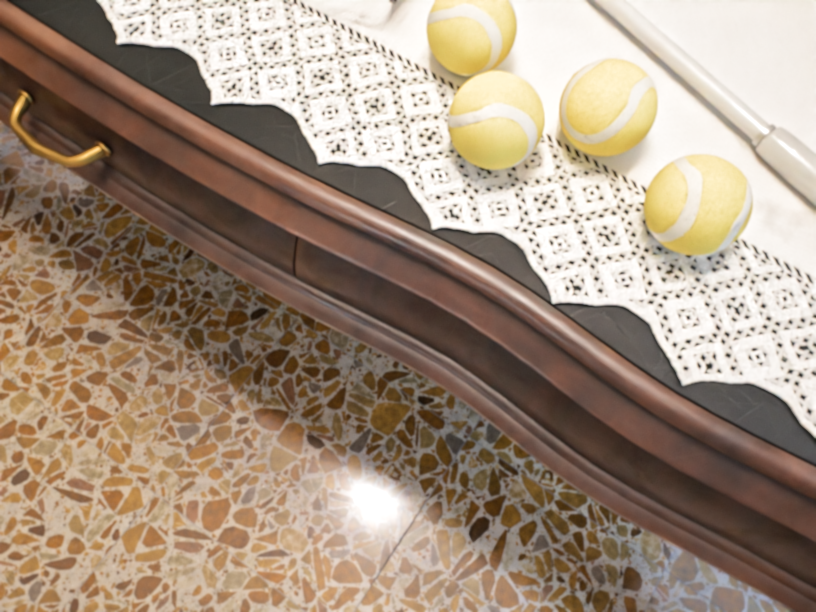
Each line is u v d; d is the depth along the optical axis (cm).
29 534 114.4
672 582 113.5
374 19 54.3
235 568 113.0
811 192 47.5
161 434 121.0
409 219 47.8
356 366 126.3
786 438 42.5
